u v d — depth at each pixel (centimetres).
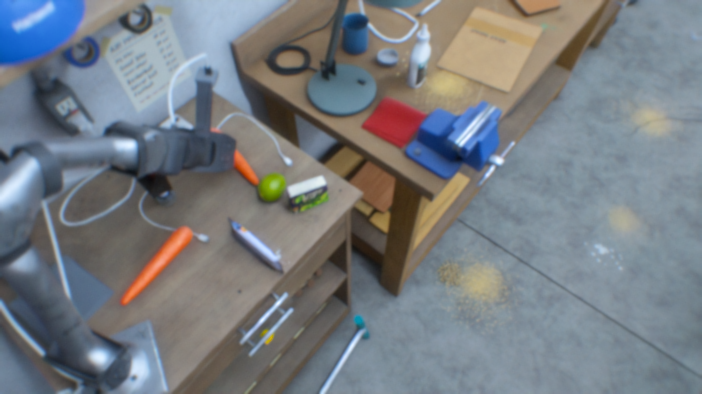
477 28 133.1
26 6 52.7
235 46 118.6
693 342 174.2
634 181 212.8
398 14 137.6
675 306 181.6
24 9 52.6
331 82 119.4
